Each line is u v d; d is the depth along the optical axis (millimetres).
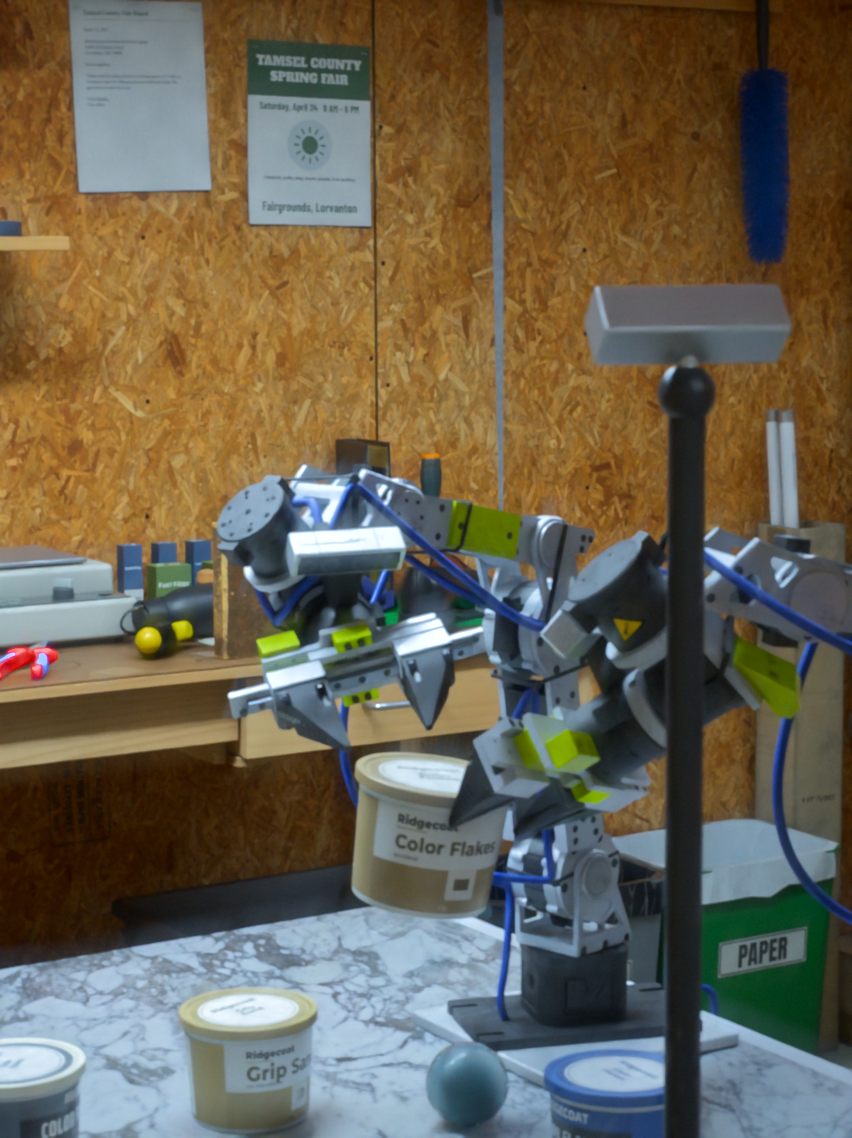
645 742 1639
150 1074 2148
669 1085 1176
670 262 4174
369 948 2536
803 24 4270
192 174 3689
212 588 3327
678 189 4167
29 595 3320
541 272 4039
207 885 3672
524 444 4057
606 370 4128
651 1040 2191
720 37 4180
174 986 2408
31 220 3568
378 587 2072
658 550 1618
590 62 4047
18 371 3582
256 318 3775
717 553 1642
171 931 3422
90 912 3733
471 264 3967
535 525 2106
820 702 4280
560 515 4110
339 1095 2090
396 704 3244
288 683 1843
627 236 4122
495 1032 2187
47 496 3626
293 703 1834
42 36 3548
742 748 4367
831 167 4336
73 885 3713
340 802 3944
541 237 4032
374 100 3857
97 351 3643
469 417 3996
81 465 3649
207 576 3482
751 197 4171
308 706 1833
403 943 2553
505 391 4027
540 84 4000
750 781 4385
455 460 3990
